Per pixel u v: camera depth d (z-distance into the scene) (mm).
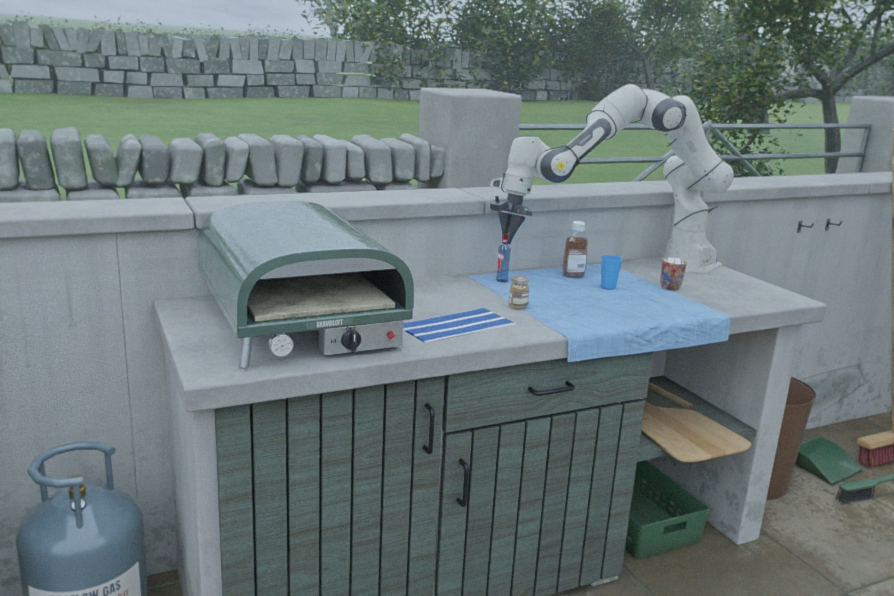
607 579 2539
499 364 2018
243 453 1827
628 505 2438
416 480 2062
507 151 4462
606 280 2502
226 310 1833
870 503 3085
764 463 2699
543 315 2247
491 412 2099
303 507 1940
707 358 2822
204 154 3837
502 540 2258
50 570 1940
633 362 2263
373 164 4202
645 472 3029
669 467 3063
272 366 1816
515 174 2441
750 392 2654
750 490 2711
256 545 1918
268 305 1826
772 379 2583
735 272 2793
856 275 3471
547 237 2715
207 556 1897
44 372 2149
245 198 2361
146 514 2401
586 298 2416
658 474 2963
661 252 2955
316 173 4086
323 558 2012
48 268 2074
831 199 3256
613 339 2146
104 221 2068
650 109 2476
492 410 2099
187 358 1835
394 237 2469
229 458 1815
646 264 2836
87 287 2129
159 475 2380
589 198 2703
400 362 1891
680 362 2951
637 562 2653
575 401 2214
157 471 2373
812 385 3577
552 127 4772
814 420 3661
